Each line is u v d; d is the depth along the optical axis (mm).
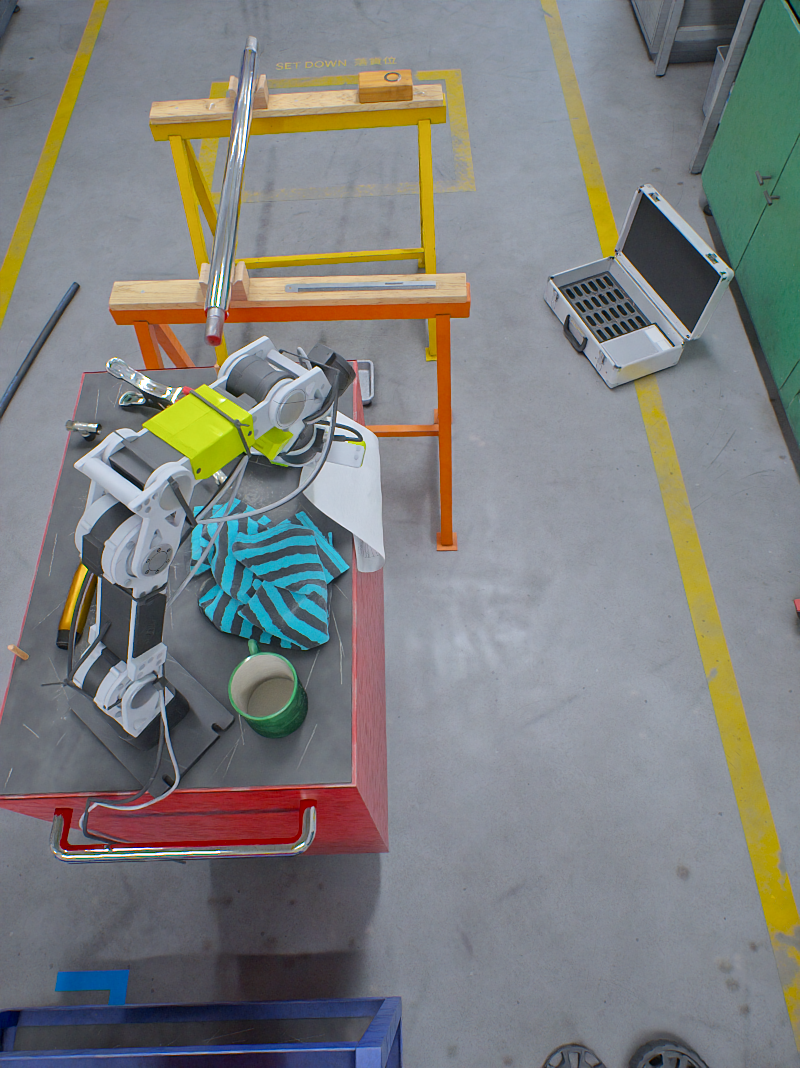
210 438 658
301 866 1685
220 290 1459
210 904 1653
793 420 2103
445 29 3462
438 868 1672
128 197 2924
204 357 2481
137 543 645
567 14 3488
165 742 880
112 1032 1417
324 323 2539
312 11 3591
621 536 2080
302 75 3313
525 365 2410
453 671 1902
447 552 2076
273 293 1558
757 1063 1473
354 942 1605
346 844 1403
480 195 2849
